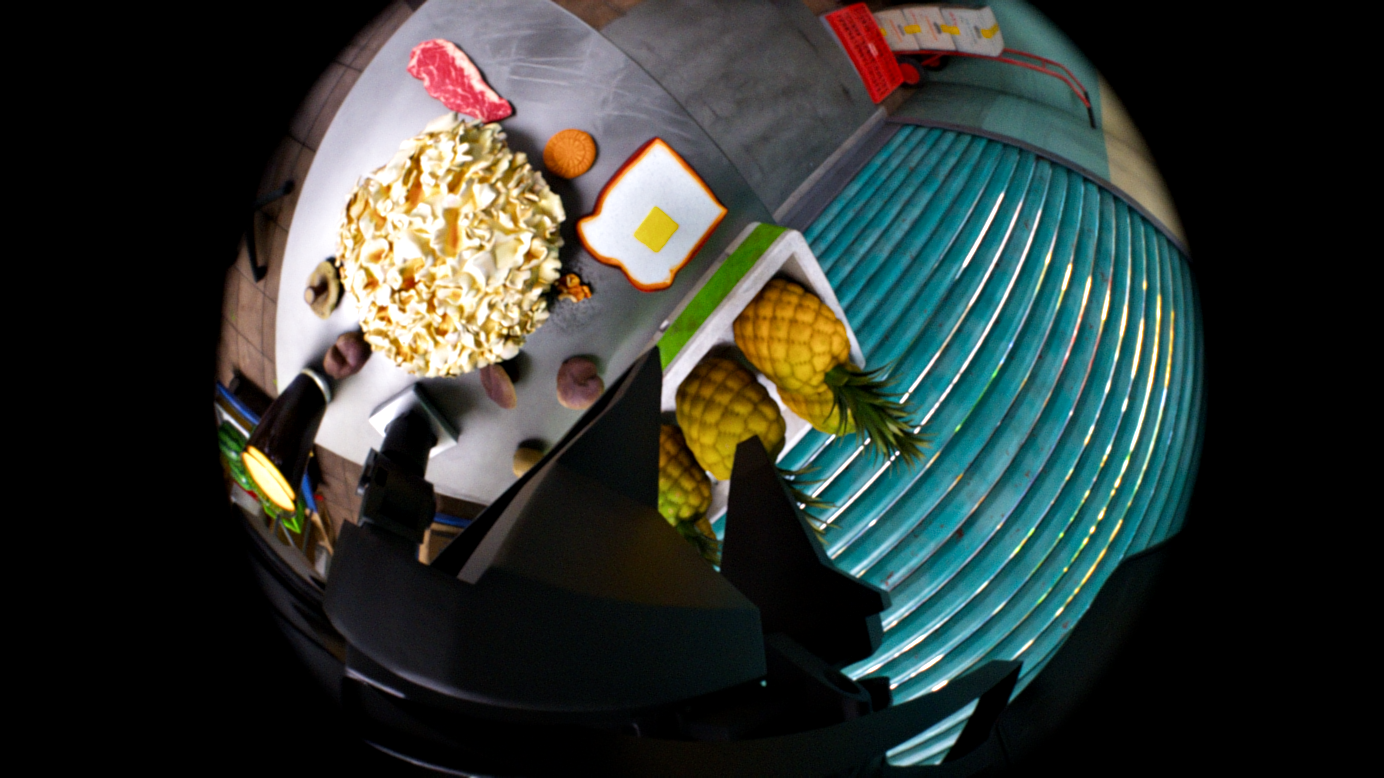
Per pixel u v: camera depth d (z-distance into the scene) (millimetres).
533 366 284
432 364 159
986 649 241
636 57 519
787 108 775
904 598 421
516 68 109
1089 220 256
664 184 221
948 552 407
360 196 64
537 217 149
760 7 465
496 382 233
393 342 121
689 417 315
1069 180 293
